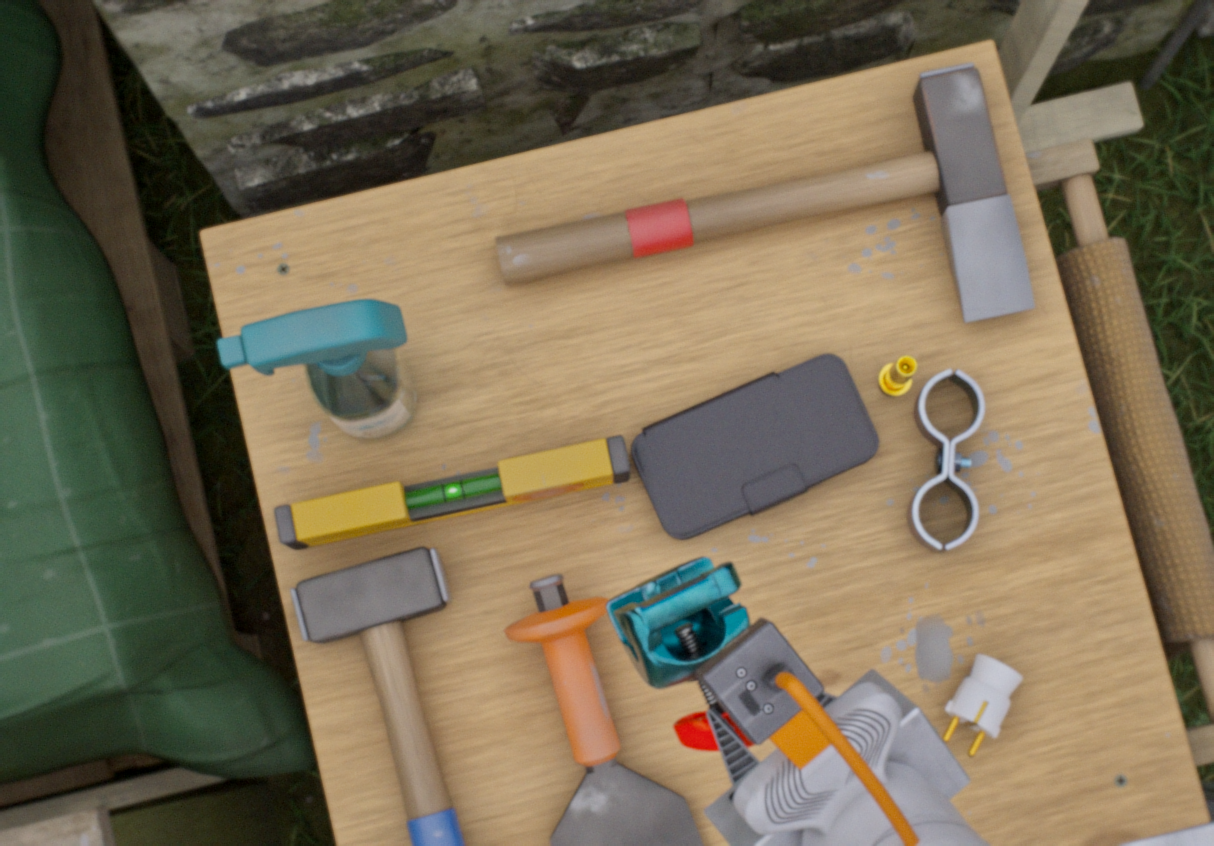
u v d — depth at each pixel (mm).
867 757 1016
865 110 1461
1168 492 1465
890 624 1415
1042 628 1414
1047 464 1428
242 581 1941
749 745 1195
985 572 1419
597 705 1374
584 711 1370
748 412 1413
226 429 1961
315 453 1431
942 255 1447
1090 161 1501
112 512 1556
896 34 1758
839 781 1014
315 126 1620
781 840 1053
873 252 1448
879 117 1460
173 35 1424
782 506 1425
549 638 1360
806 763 1003
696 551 1422
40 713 1516
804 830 1039
